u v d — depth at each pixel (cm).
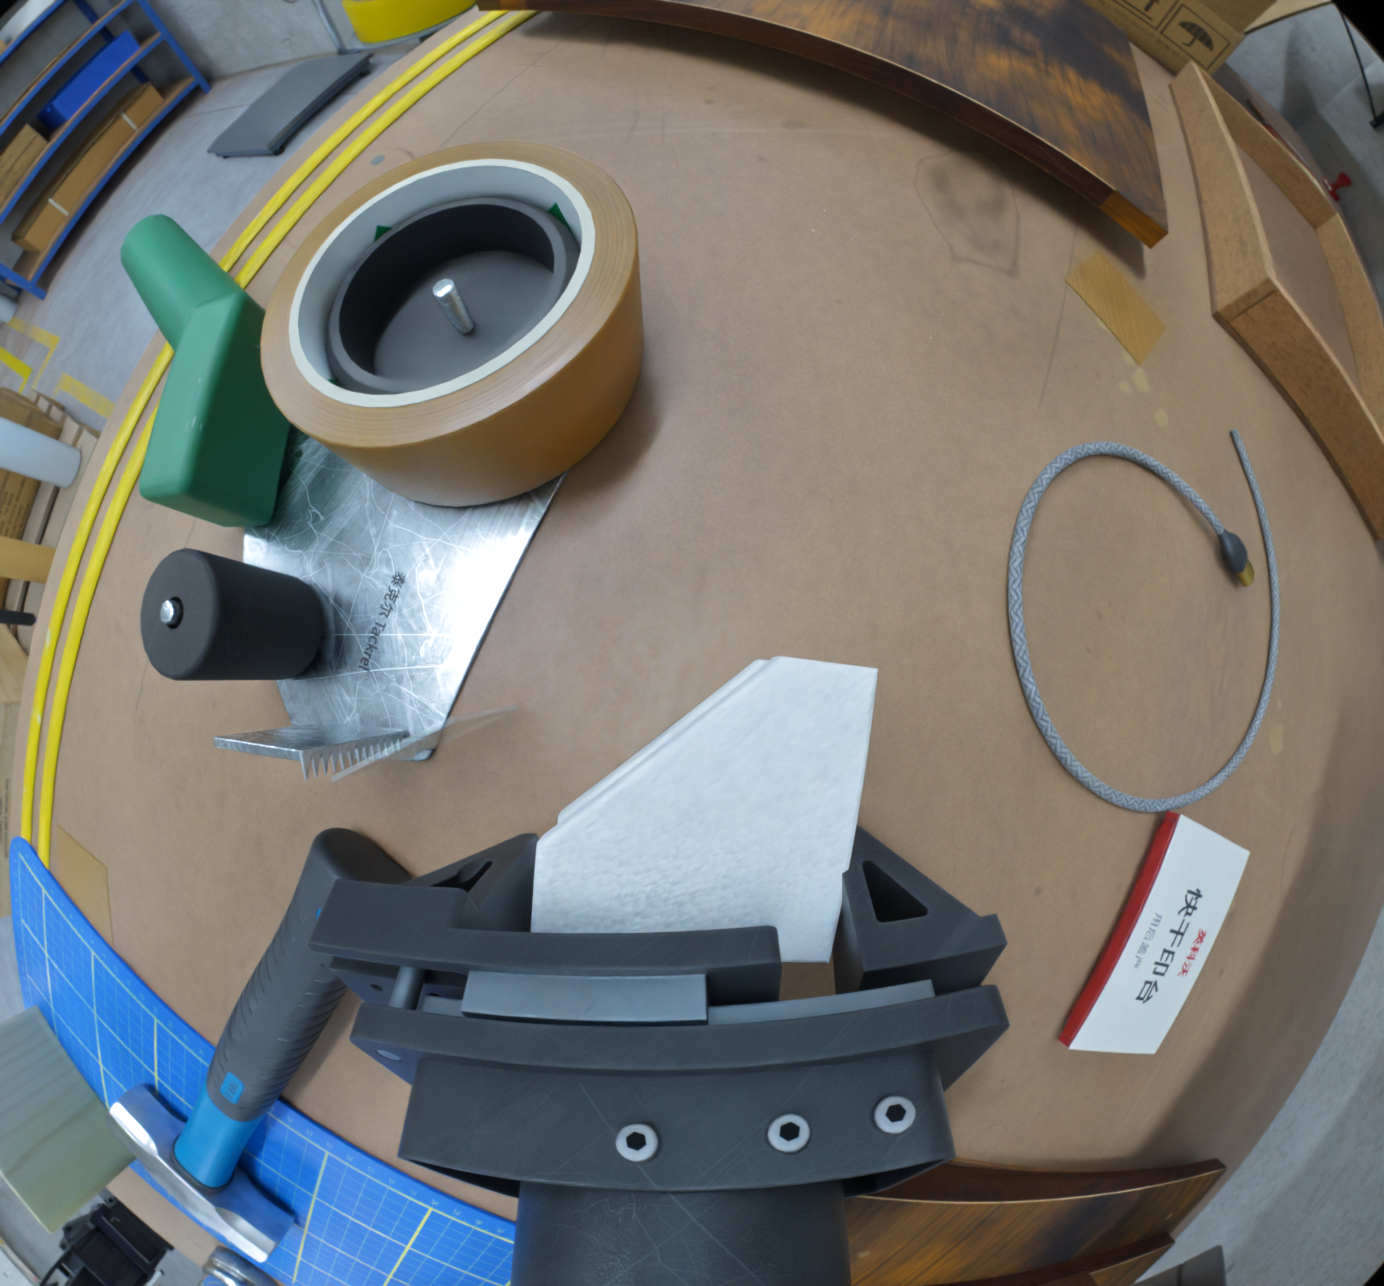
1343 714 16.6
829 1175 5.4
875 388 16.4
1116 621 16.4
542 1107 6.6
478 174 11.5
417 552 15.8
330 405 10.9
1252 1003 16.1
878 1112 5.8
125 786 15.7
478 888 11.1
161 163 98.4
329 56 100.2
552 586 16.1
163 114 88.5
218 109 99.3
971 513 16.4
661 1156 5.9
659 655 16.1
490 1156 5.9
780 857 12.2
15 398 66.8
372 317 13.6
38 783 15.5
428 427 10.9
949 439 16.4
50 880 15.1
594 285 11.1
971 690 16.2
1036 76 13.6
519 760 16.0
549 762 16.0
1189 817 16.3
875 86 17.0
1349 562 16.8
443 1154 5.8
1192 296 17.0
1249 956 16.1
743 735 12.3
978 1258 12.4
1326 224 15.5
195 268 12.1
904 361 16.5
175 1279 82.6
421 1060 7.3
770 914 12.2
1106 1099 15.9
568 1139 6.1
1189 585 16.5
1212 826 16.3
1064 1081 15.9
